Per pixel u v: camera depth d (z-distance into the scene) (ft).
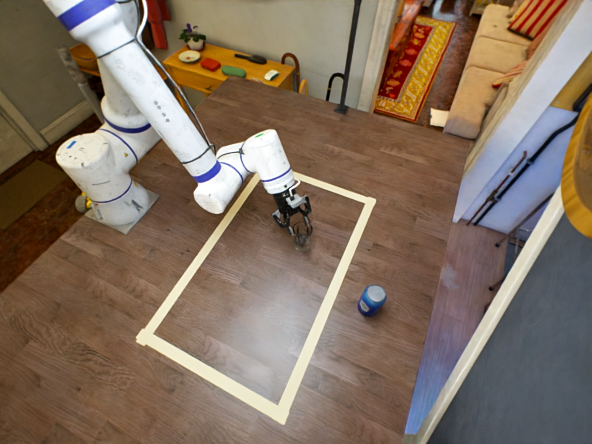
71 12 1.831
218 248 3.623
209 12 6.403
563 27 4.015
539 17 8.754
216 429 2.634
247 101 5.211
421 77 10.671
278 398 2.762
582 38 3.933
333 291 3.323
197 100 8.618
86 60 8.186
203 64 6.274
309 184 4.174
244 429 2.633
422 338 3.049
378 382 2.832
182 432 2.622
